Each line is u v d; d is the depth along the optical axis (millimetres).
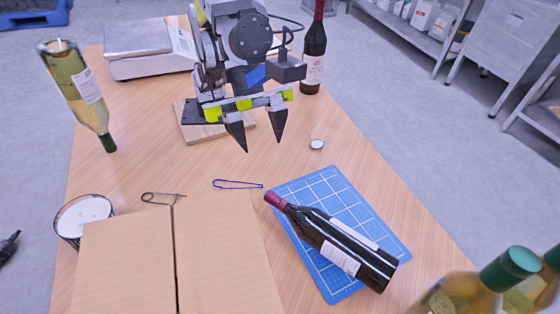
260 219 701
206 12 459
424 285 609
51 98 2412
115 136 879
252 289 275
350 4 4085
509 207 1822
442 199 1846
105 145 810
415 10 3052
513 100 2612
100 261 289
